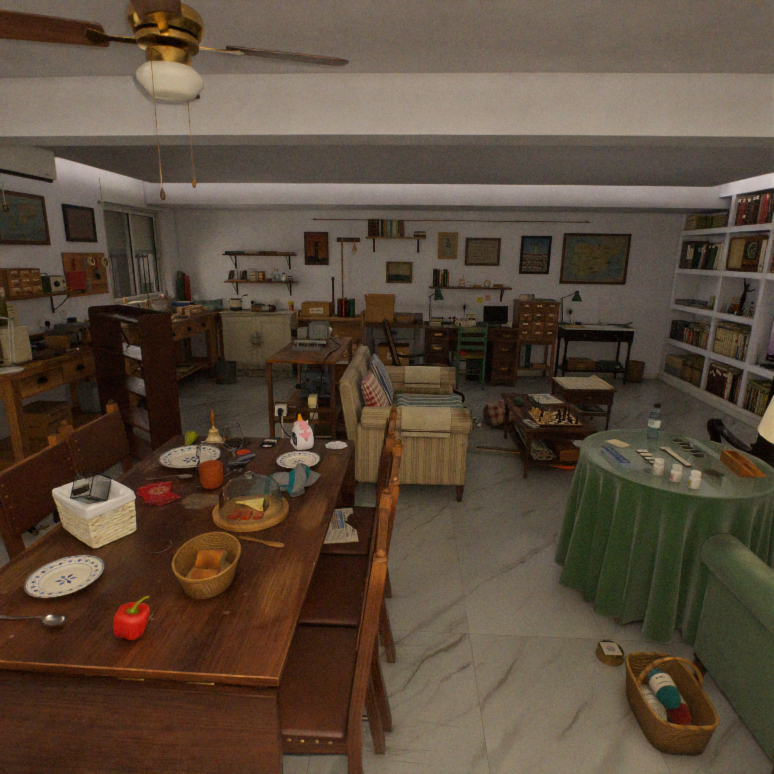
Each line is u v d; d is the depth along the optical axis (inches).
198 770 44.29
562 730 70.77
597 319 273.87
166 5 47.89
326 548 81.78
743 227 210.15
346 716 52.05
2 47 84.62
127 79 98.53
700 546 75.22
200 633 47.36
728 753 67.43
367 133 98.76
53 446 75.06
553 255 266.74
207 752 43.70
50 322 179.95
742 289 224.98
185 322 228.92
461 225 265.41
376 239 269.49
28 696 43.22
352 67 93.24
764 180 197.76
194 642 46.24
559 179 205.67
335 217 267.76
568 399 189.01
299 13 72.34
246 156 165.32
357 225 268.20
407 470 134.59
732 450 92.22
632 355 277.75
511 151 152.50
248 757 43.59
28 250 168.52
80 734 43.99
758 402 199.49
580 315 273.82
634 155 155.20
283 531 65.13
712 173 184.60
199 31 55.74
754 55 84.28
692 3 67.55
